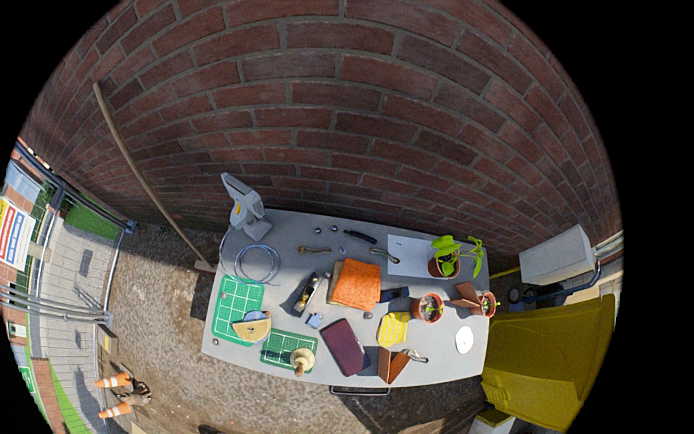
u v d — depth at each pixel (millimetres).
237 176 678
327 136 446
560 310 340
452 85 200
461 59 132
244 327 535
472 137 294
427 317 510
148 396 926
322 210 856
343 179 613
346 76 266
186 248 1381
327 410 976
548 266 443
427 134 351
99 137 341
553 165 166
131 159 417
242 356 541
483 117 226
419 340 538
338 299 568
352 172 569
